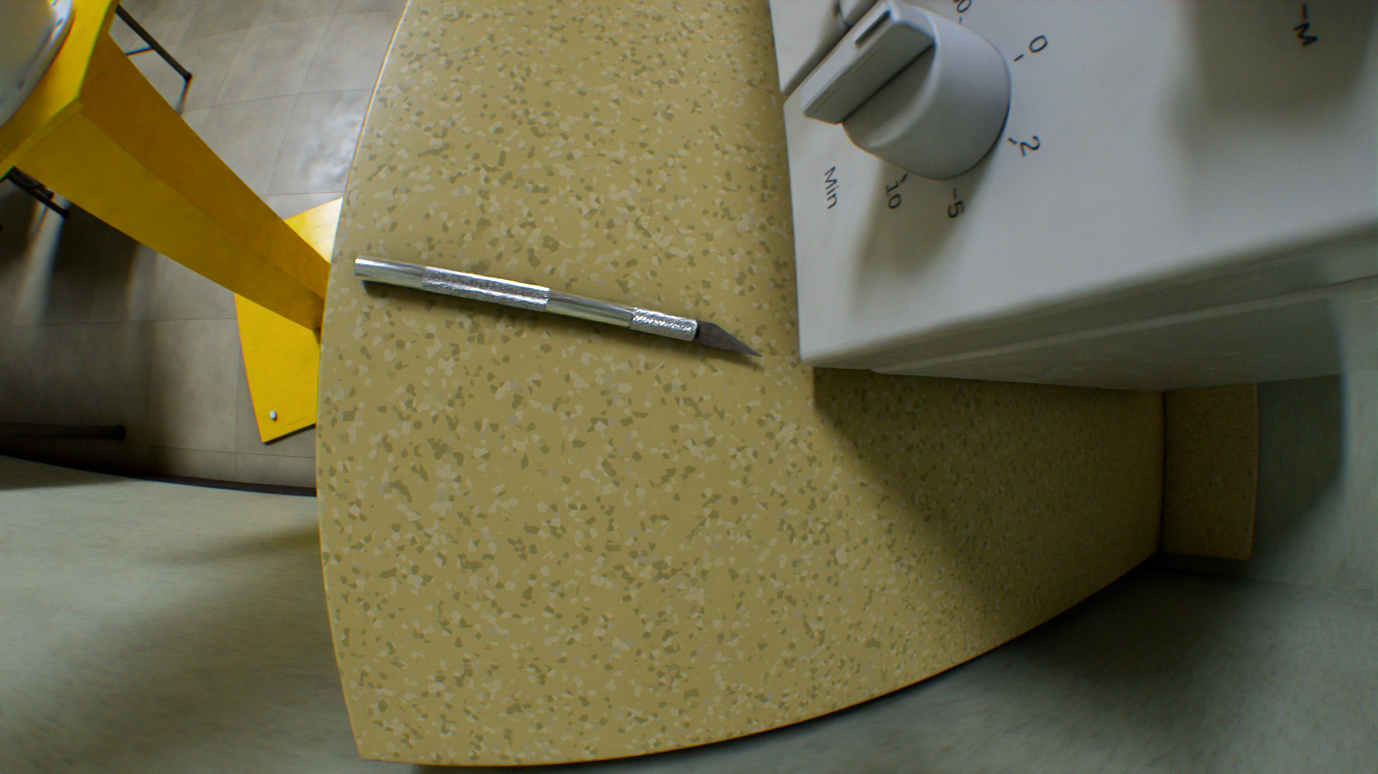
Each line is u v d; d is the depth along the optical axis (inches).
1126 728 5.15
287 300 26.42
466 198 6.01
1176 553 11.70
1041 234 3.02
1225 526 9.47
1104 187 2.42
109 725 3.06
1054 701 6.92
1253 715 3.40
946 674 9.20
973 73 2.93
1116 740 4.97
